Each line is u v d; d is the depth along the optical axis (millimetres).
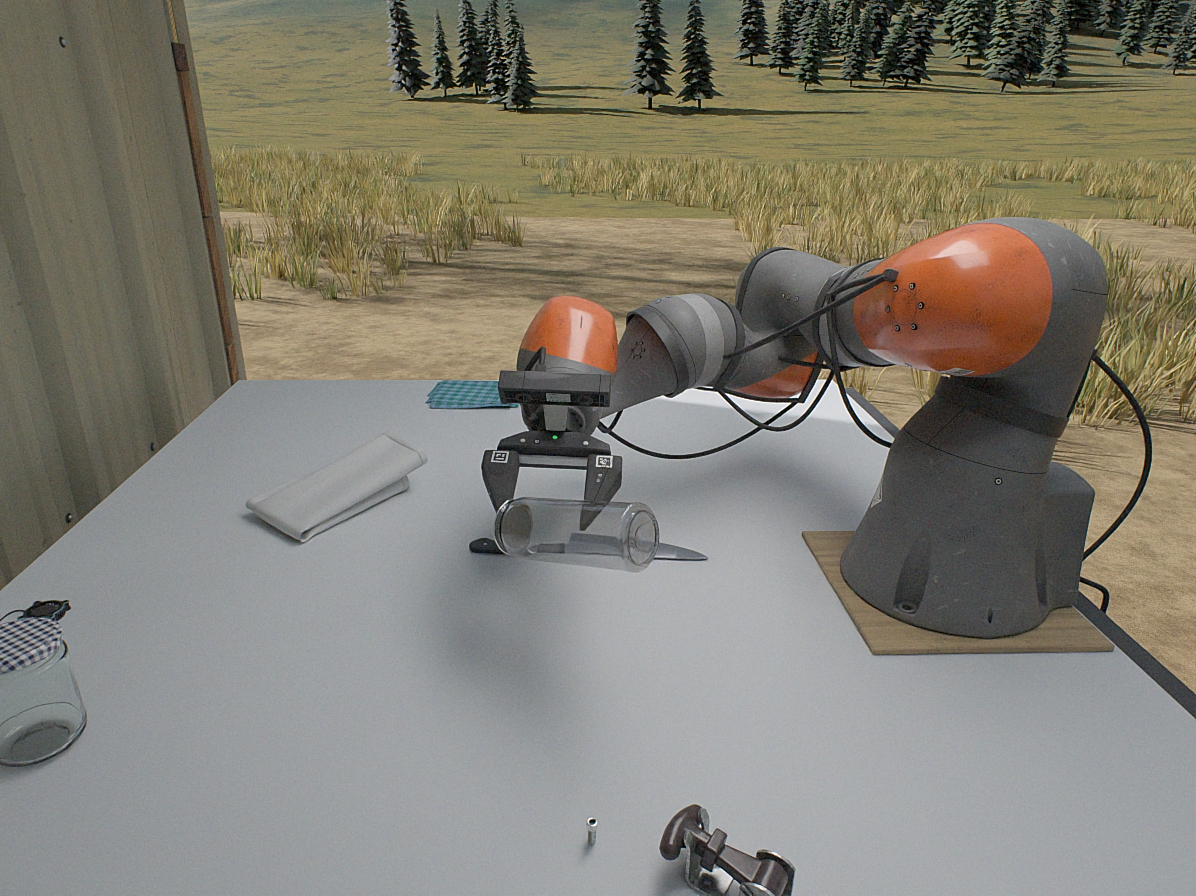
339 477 1202
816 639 936
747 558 1101
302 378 4402
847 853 670
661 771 746
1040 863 668
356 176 14045
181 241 1746
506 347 5049
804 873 652
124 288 1499
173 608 971
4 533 1154
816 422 1588
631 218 11017
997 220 859
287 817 693
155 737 777
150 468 1332
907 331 859
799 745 781
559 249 8533
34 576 1031
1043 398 896
